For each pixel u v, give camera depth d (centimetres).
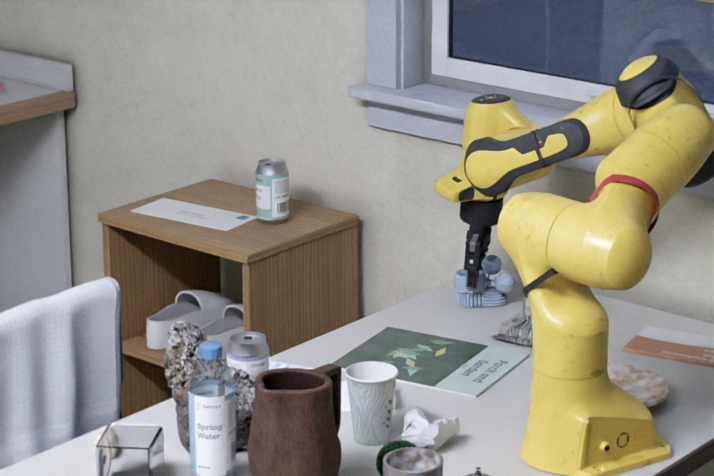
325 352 325.0
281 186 379.3
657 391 305.7
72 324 323.2
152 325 390.7
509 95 368.9
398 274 388.2
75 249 450.7
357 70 383.7
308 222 382.9
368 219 390.2
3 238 462.5
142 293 399.4
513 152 318.6
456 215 375.3
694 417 299.3
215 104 411.2
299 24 391.0
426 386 310.1
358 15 380.5
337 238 384.4
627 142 282.7
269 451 264.5
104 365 331.6
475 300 345.6
